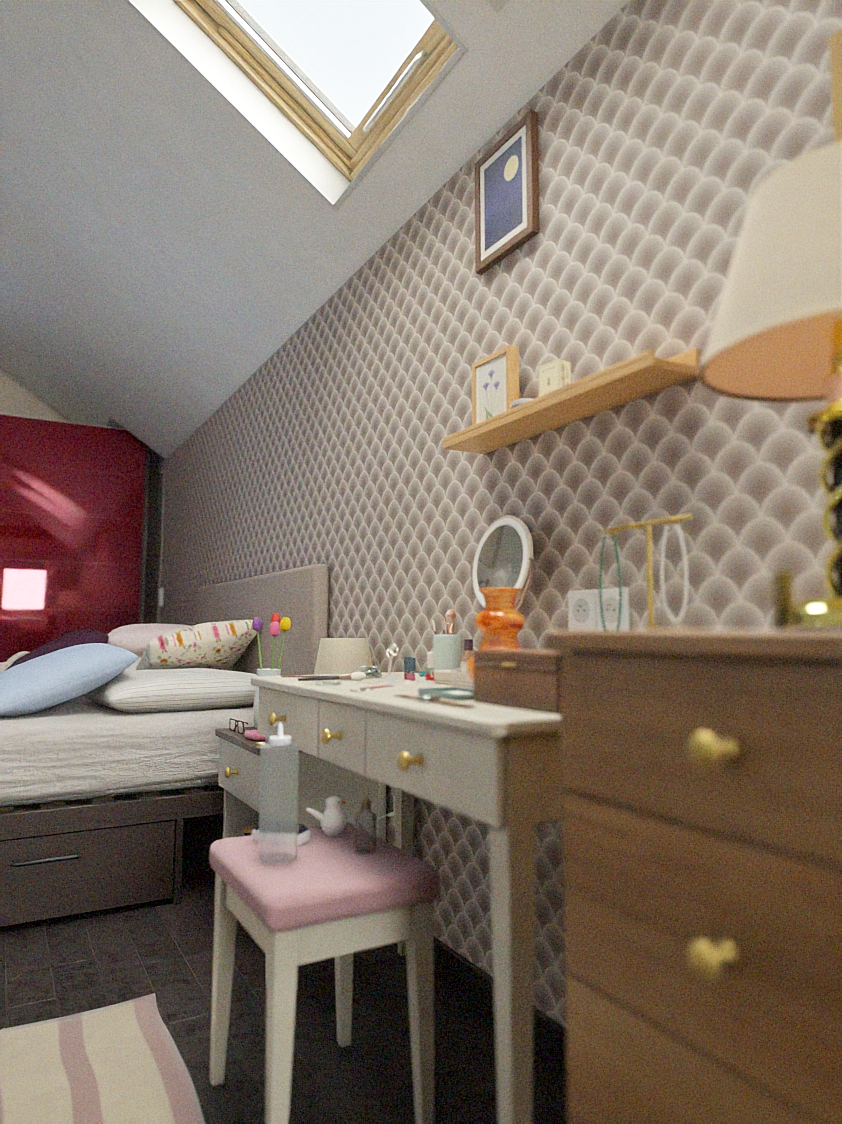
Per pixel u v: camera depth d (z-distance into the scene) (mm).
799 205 810
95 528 5423
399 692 1450
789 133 1188
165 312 3666
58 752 2320
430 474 2133
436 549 2082
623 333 1488
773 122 1214
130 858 2362
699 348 1322
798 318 758
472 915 1843
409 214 2313
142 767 2434
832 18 1134
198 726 2538
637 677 779
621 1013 775
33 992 1828
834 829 591
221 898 1471
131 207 3055
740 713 670
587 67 1624
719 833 697
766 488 1192
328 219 2517
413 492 2215
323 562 2802
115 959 2012
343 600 2623
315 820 2120
